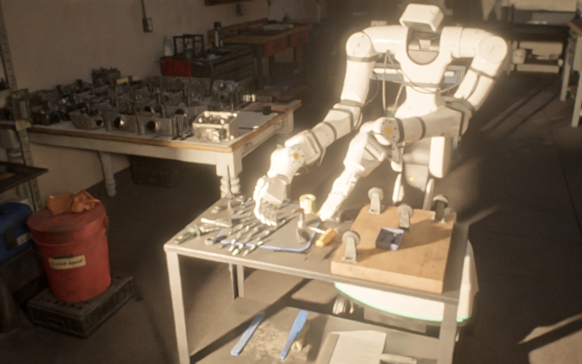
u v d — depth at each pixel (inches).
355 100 76.55
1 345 86.55
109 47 141.94
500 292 97.95
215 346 74.96
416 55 72.07
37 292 101.18
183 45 169.22
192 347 85.42
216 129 89.10
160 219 130.09
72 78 130.61
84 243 86.39
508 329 87.88
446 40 68.99
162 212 133.89
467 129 196.82
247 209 73.20
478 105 68.51
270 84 212.09
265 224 68.71
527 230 120.67
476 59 67.59
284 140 117.03
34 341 87.48
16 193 118.53
